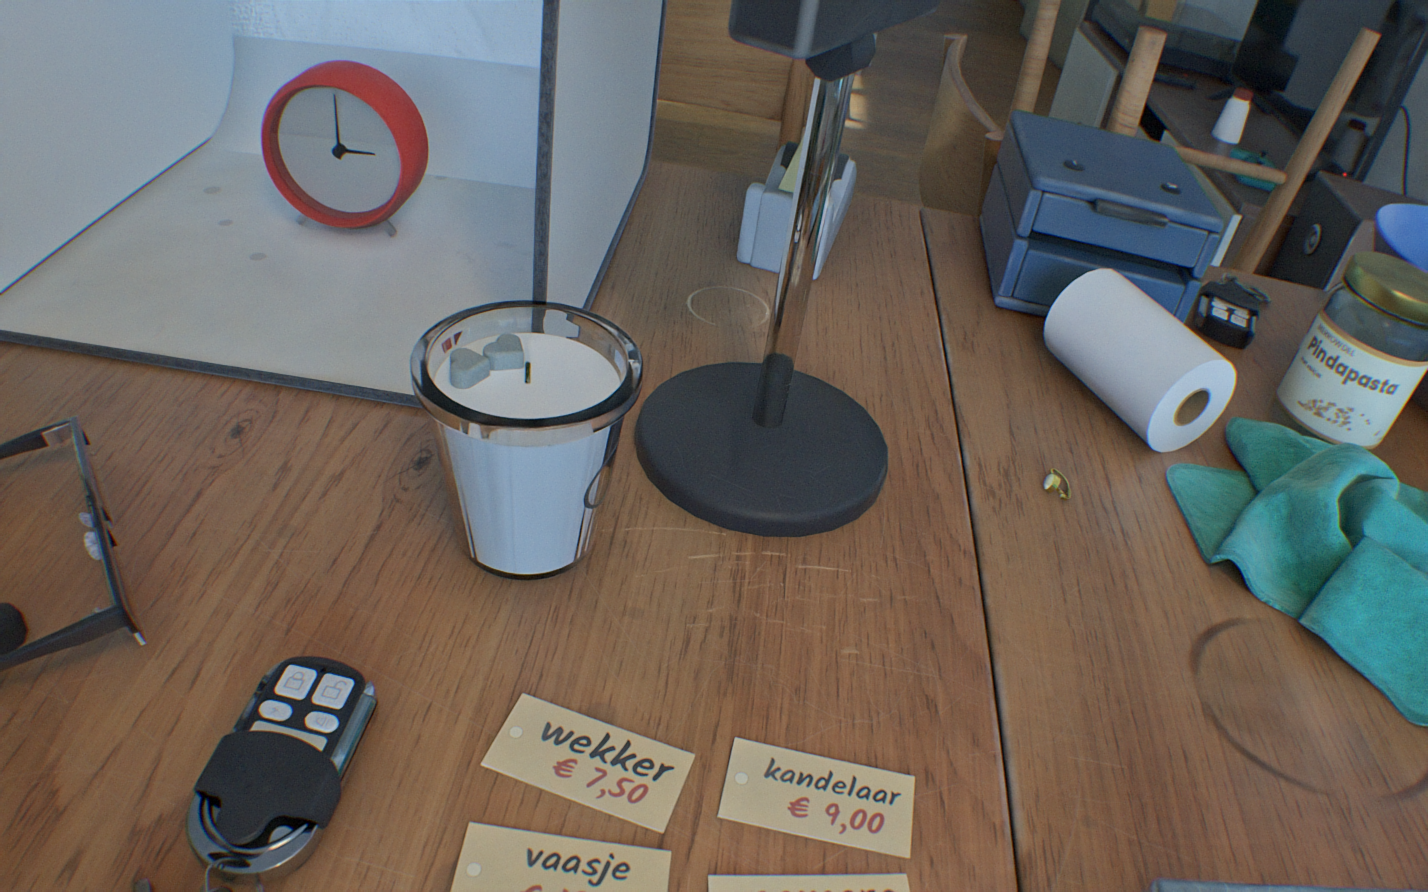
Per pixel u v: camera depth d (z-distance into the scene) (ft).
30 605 1.178
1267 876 1.108
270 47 2.351
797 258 1.386
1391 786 1.236
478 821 1.054
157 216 2.005
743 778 1.141
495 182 2.312
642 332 1.880
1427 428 2.050
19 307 1.678
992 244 2.275
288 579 1.285
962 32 14.932
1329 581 1.446
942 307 2.130
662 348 1.845
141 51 1.982
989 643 1.383
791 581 1.413
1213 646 1.414
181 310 1.733
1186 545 1.596
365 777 1.074
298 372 1.629
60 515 1.308
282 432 1.517
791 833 1.095
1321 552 1.490
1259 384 2.079
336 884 0.969
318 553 1.329
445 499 1.450
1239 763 1.243
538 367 1.269
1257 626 1.461
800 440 1.574
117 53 1.901
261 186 2.167
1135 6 8.826
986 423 1.796
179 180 2.152
